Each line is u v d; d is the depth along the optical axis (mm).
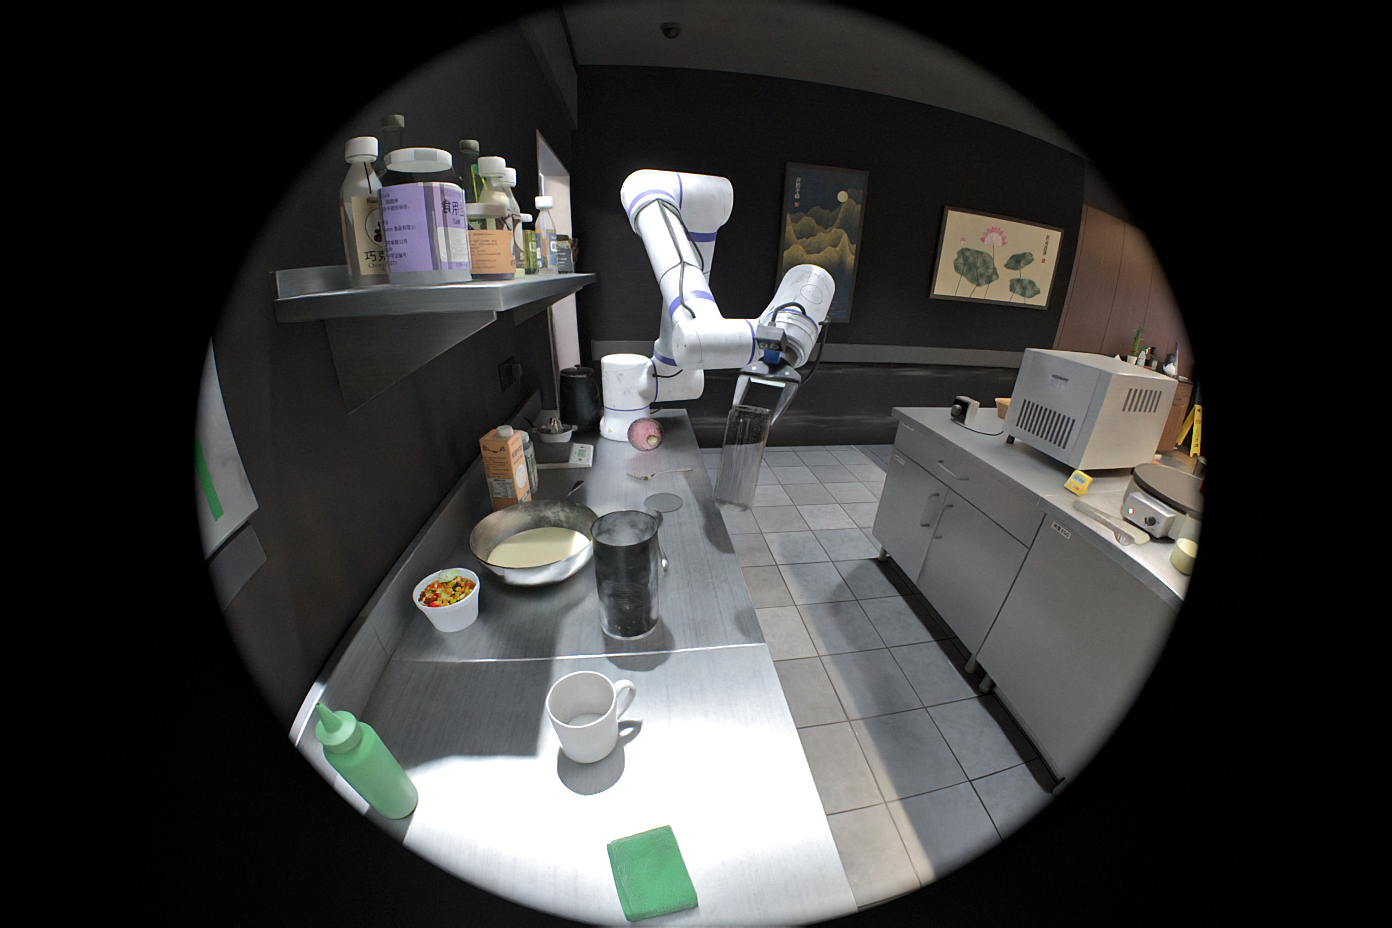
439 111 795
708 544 946
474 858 378
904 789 1210
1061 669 1140
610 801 459
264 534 418
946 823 1090
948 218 3082
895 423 3855
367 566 621
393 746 490
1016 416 1524
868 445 3911
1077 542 1119
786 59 2288
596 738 479
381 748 385
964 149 2882
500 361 1324
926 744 1351
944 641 1789
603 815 444
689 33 2010
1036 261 3304
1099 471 1379
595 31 1953
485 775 474
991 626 1449
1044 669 1203
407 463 761
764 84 2580
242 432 389
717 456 3572
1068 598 1140
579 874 380
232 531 293
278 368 445
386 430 693
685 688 613
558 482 1194
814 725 1436
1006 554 1390
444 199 458
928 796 1181
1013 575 1356
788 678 1621
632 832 428
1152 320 3719
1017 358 3685
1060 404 1331
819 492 3039
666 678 628
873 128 2771
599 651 669
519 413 1444
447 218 469
